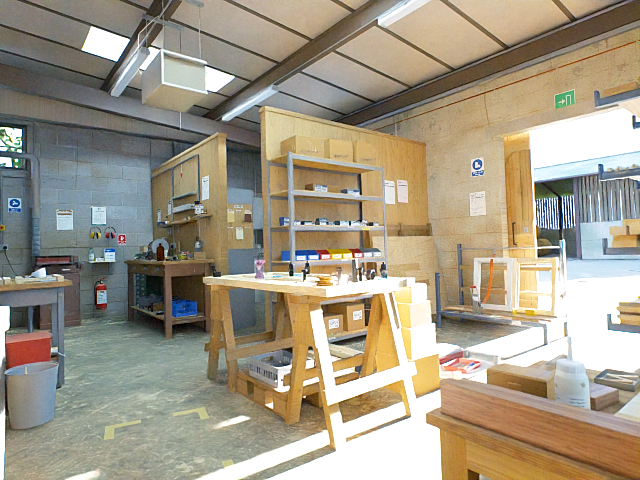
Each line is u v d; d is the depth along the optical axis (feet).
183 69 12.061
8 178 18.791
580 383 2.613
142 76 12.986
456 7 13.339
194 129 21.667
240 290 16.869
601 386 3.054
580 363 2.662
